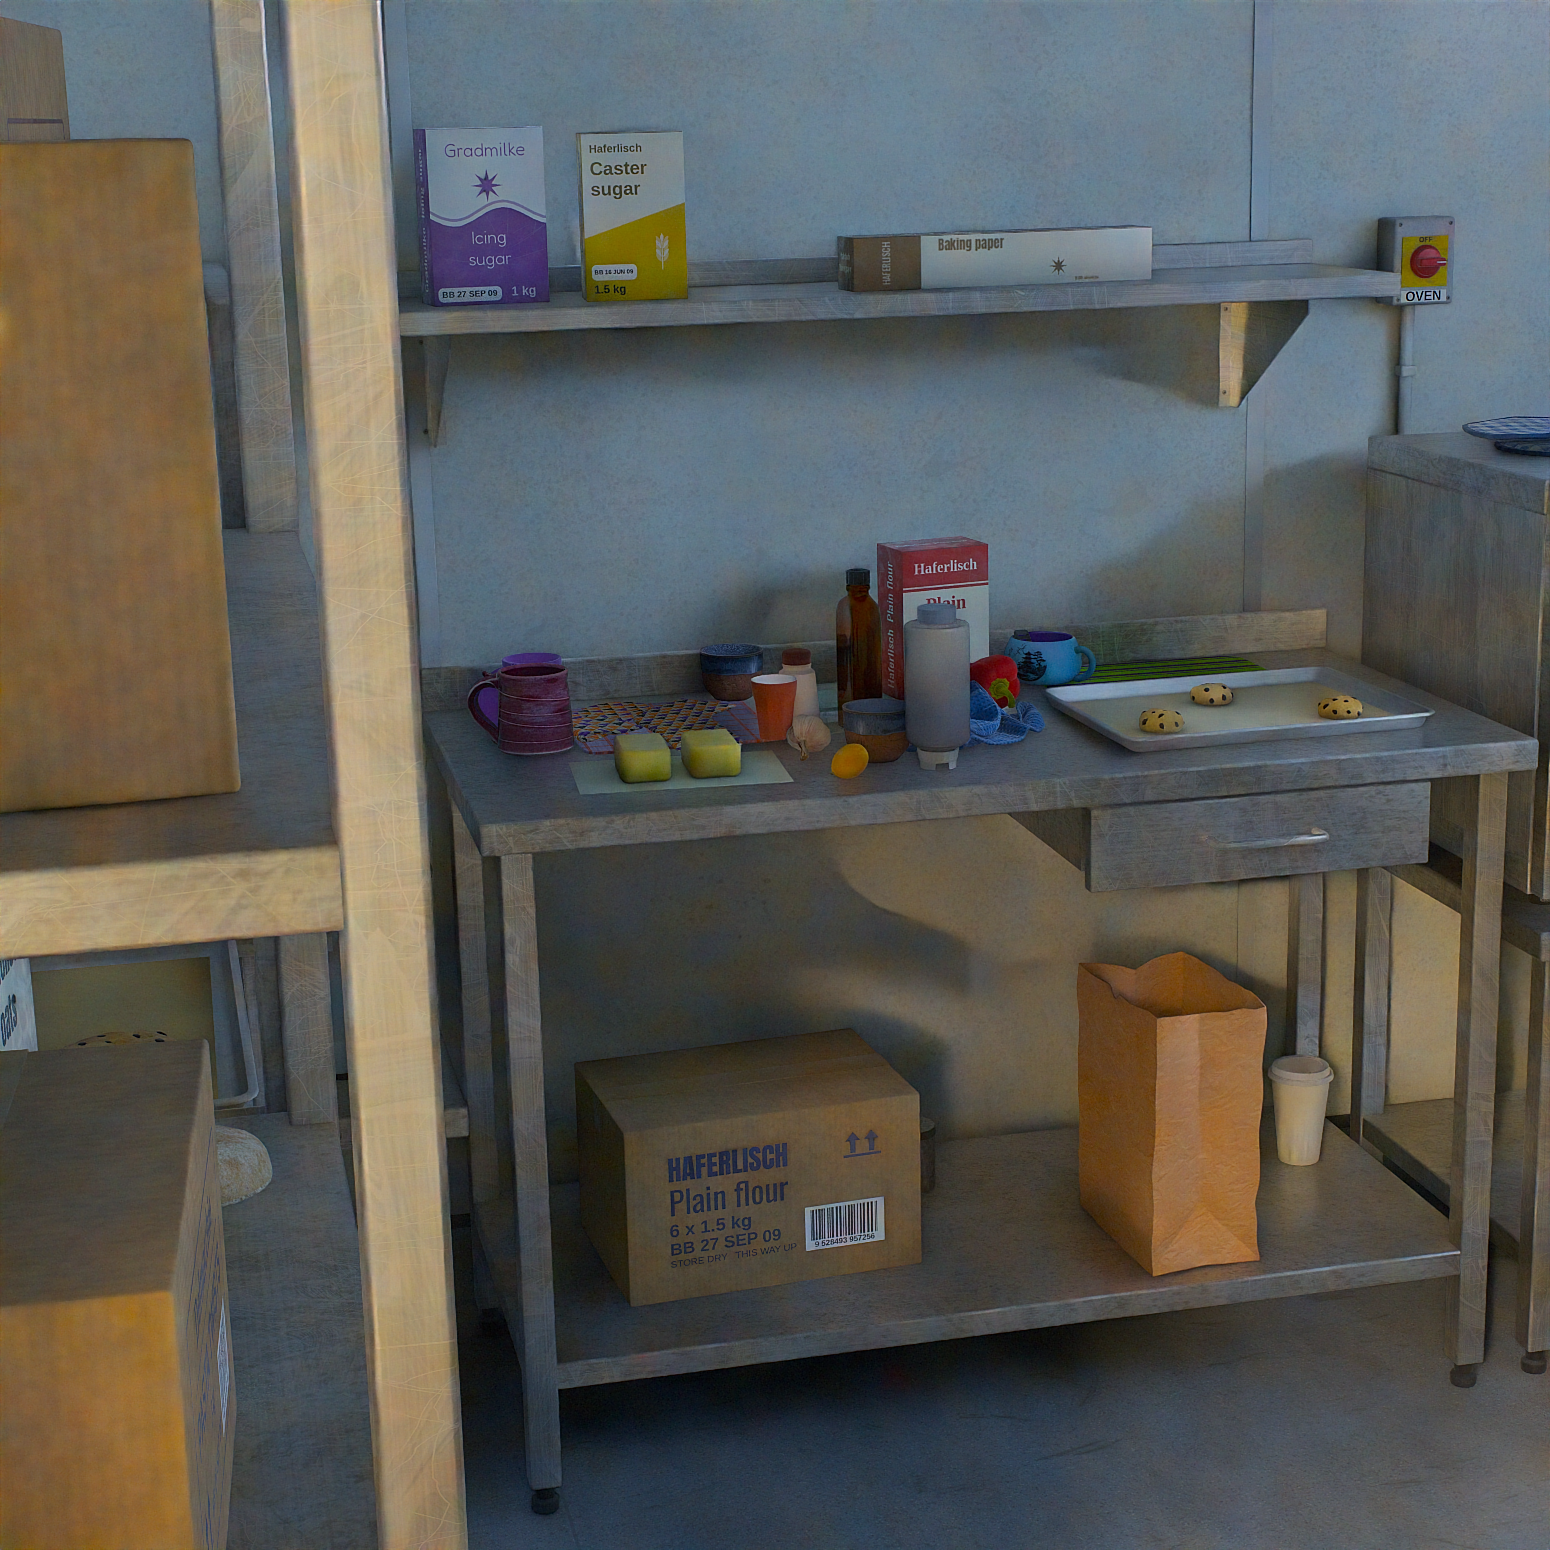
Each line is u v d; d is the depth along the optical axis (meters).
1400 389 3.944
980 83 3.716
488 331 3.341
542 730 3.402
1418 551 3.750
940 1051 4.035
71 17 3.428
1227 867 3.319
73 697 0.982
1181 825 3.292
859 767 3.246
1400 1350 3.722
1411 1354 3.709
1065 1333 3.797
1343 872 4.123
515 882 3.141
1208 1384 3.636
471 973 3.718
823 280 3.716
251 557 1.566
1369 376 3.947
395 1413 0.984
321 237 0.883
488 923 3.827
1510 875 3.561
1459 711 3.540
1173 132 3.795
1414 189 3.897
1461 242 3.933
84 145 0.941
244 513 1.721
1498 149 3.913
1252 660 3.898
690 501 3.755
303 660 1.258
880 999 3.993
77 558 0.971
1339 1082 4.205
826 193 3.701
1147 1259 3.506
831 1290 3.484
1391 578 3.839
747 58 3.635
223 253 3.536
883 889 3.955
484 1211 3.765
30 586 0.969
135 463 0.970
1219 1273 3.507
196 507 0.979
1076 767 3.288
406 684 0.923
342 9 0.869
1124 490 3.900
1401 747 3.350
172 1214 1.102
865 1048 3.675
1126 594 3.937
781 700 3.425
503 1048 3.875
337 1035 3.248
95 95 3.455
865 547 3.829
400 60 3.529
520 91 3.576
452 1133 3.161
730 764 3.271
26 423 0.956
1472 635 3.614
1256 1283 3.497
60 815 0.982
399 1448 0.987
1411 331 3.921
